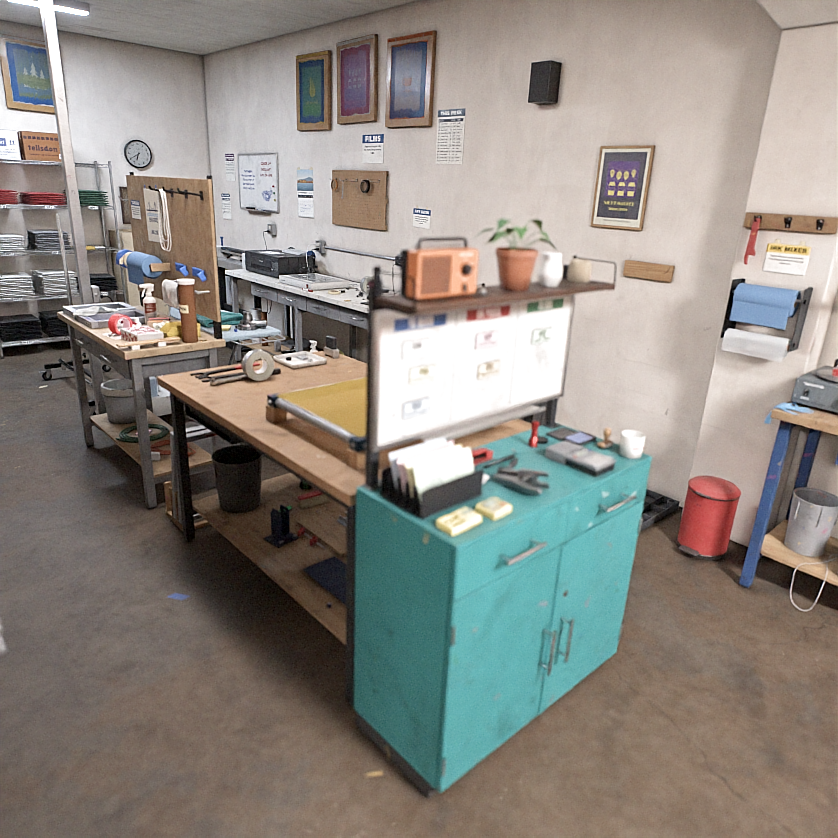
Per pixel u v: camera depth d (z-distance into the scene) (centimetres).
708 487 319.6
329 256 597.3
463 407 202.0
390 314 170.0
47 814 181.8
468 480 178.7
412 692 185.7
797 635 272.7
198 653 245.9
